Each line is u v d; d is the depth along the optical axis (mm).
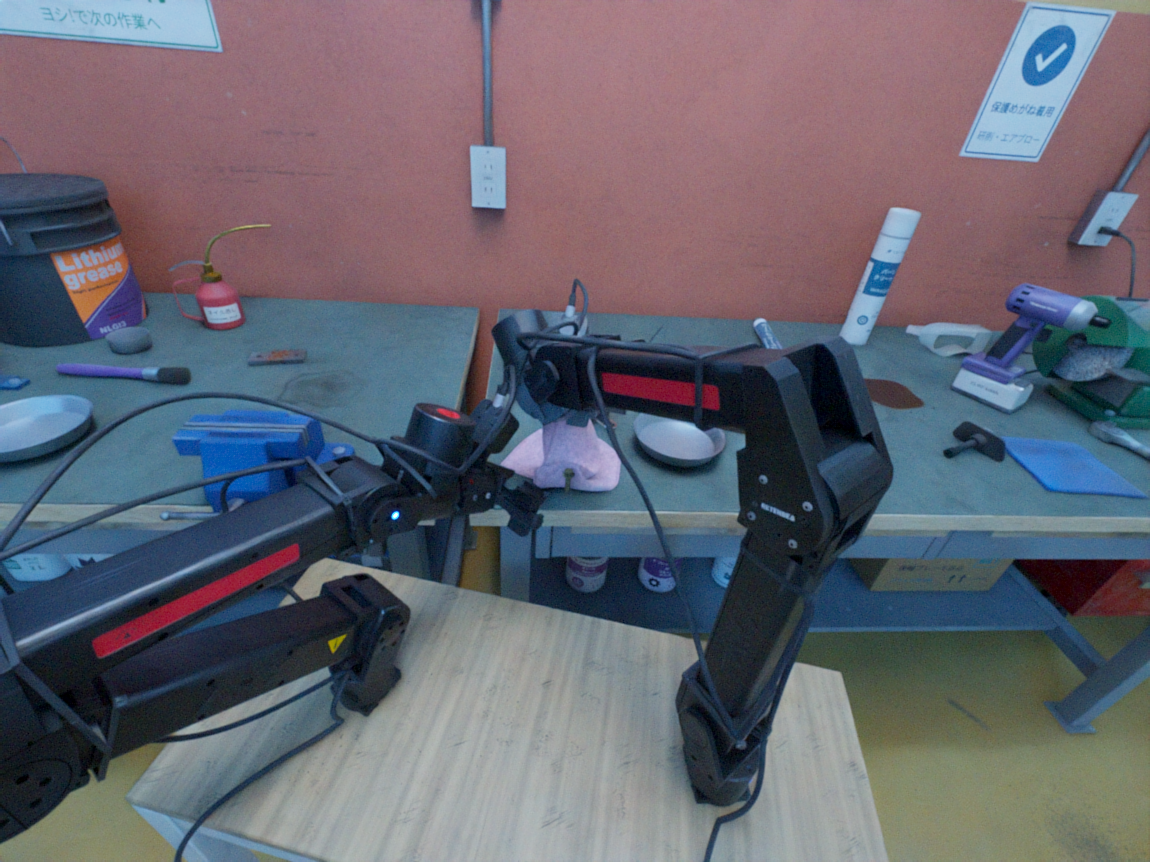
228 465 611
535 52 1044
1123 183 1236
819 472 289
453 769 509
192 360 1002
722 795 484
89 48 1001
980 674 1449
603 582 1372
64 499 679
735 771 472
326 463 446
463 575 1606
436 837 463
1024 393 1040
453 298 1326
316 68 1039
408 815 475
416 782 497
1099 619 1639
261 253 1236
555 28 1024
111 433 800
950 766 1240
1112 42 1090
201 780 486
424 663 597
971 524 796
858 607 1376
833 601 1387
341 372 1004
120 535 777
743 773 471
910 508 786
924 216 1274
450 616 650
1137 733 1340
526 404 552
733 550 874
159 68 1025
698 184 1203
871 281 1214
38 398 799
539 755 525
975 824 1143
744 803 502
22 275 930
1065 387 1133
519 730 543
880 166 1203
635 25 1028
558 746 533
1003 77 1114
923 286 1379
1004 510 798
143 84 1038
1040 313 973
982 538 893
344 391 948
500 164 1123
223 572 347
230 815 466
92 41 996
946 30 1062
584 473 752
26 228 903
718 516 755
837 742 556
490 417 551
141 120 1072
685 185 1203
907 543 889
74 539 776
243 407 883
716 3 1016
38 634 277
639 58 1059
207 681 370
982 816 1157
